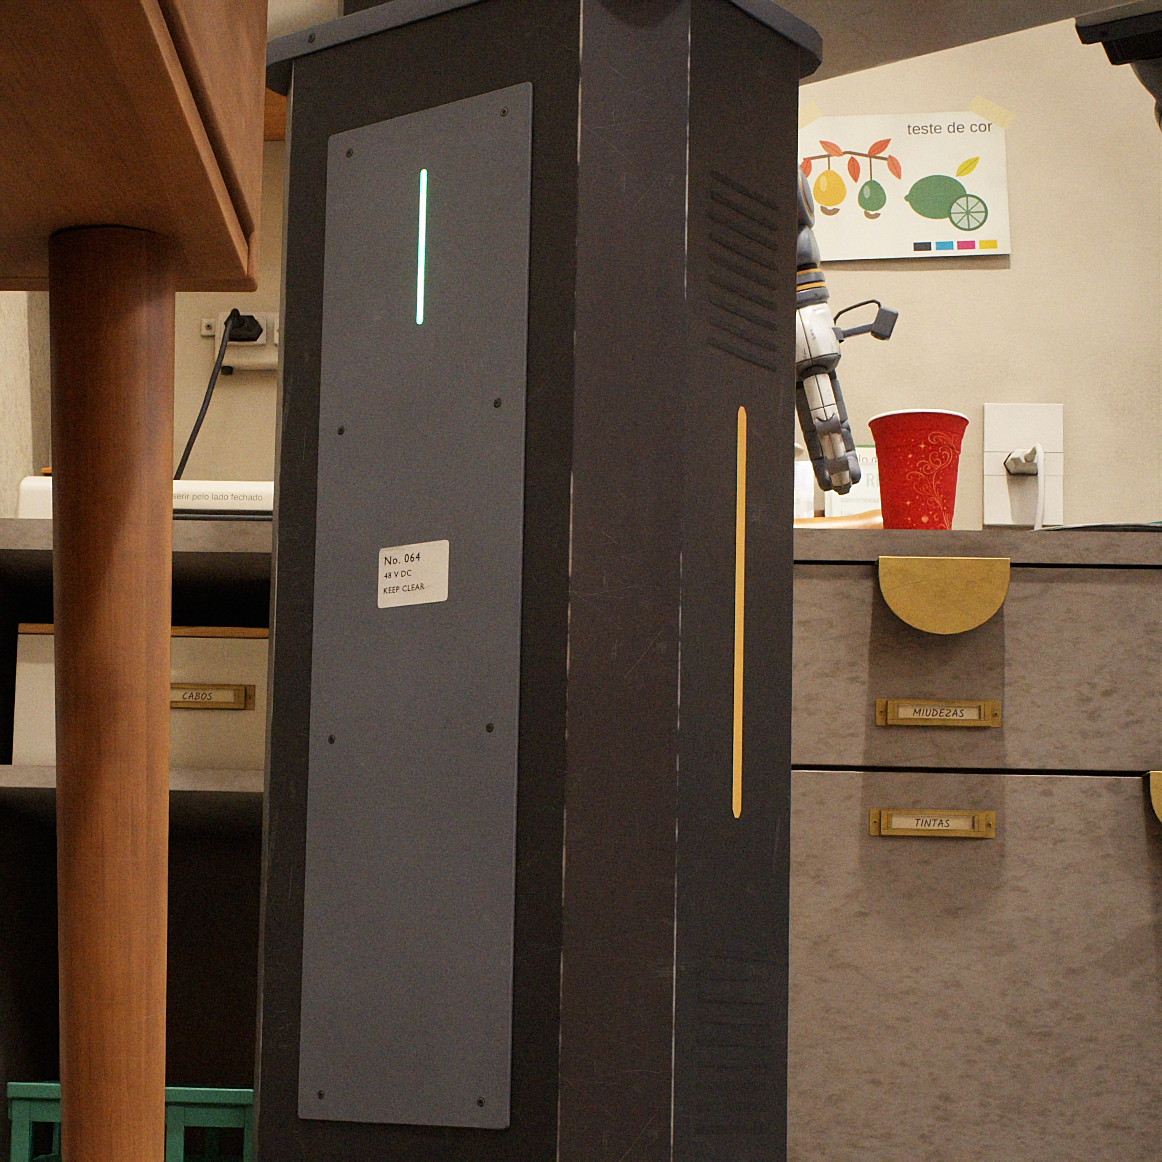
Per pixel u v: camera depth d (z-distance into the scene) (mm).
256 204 882
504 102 1313
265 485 2161
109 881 821
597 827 1248
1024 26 1577
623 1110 1235
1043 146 2495
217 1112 1989
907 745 1948
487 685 1283
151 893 827
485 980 1265
